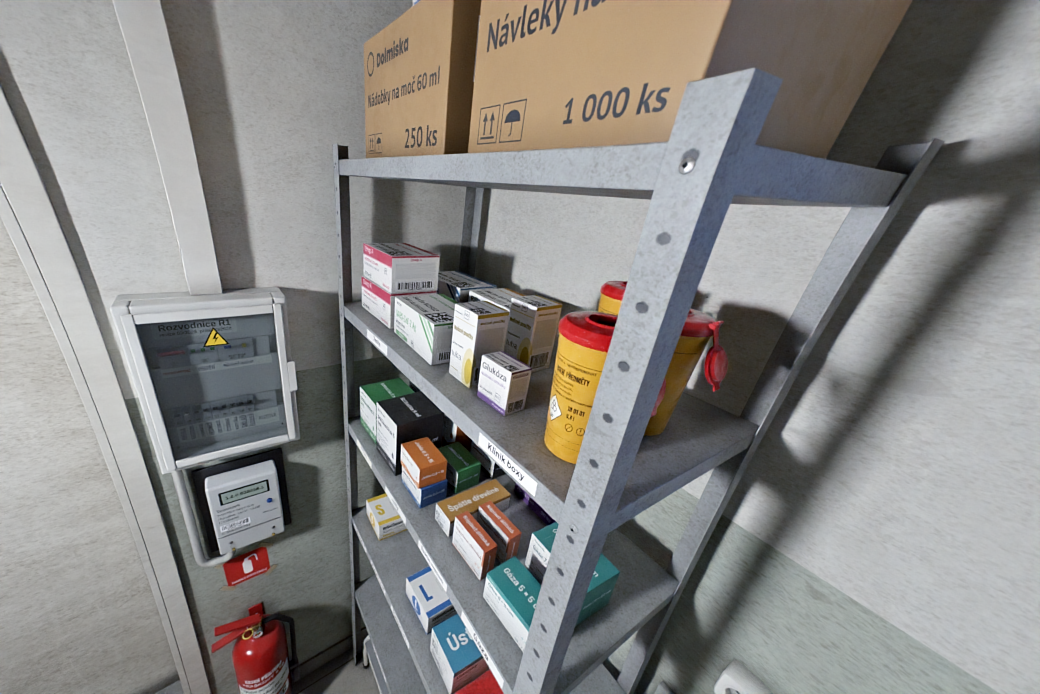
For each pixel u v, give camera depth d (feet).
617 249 2.460
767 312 1.852
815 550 1.866
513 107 1.431
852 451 1.698
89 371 2.569
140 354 2.413
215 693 4.415
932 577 1.601
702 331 1.430
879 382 1.602
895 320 1.544
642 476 1.431
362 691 5.011
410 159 1.788
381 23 2.685
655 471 1.464
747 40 0.939
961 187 1.398
